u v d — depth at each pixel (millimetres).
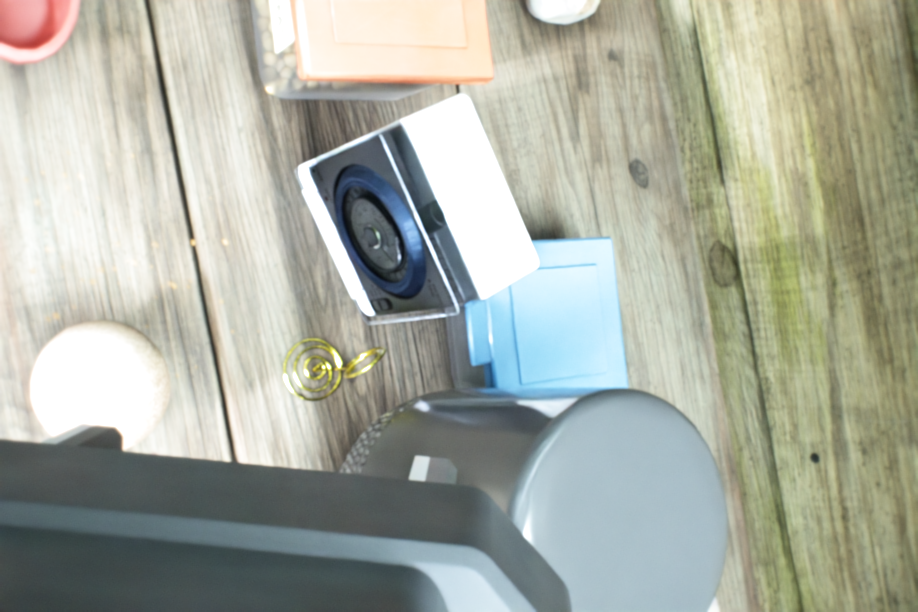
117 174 576
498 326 629
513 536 146
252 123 622
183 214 595
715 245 852
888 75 698
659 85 811
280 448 617
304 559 127
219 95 612
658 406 448
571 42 765
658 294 794
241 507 134
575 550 417
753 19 776
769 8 763
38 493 133
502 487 416
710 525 460
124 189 577
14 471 139
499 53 727
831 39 728
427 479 193
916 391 720
